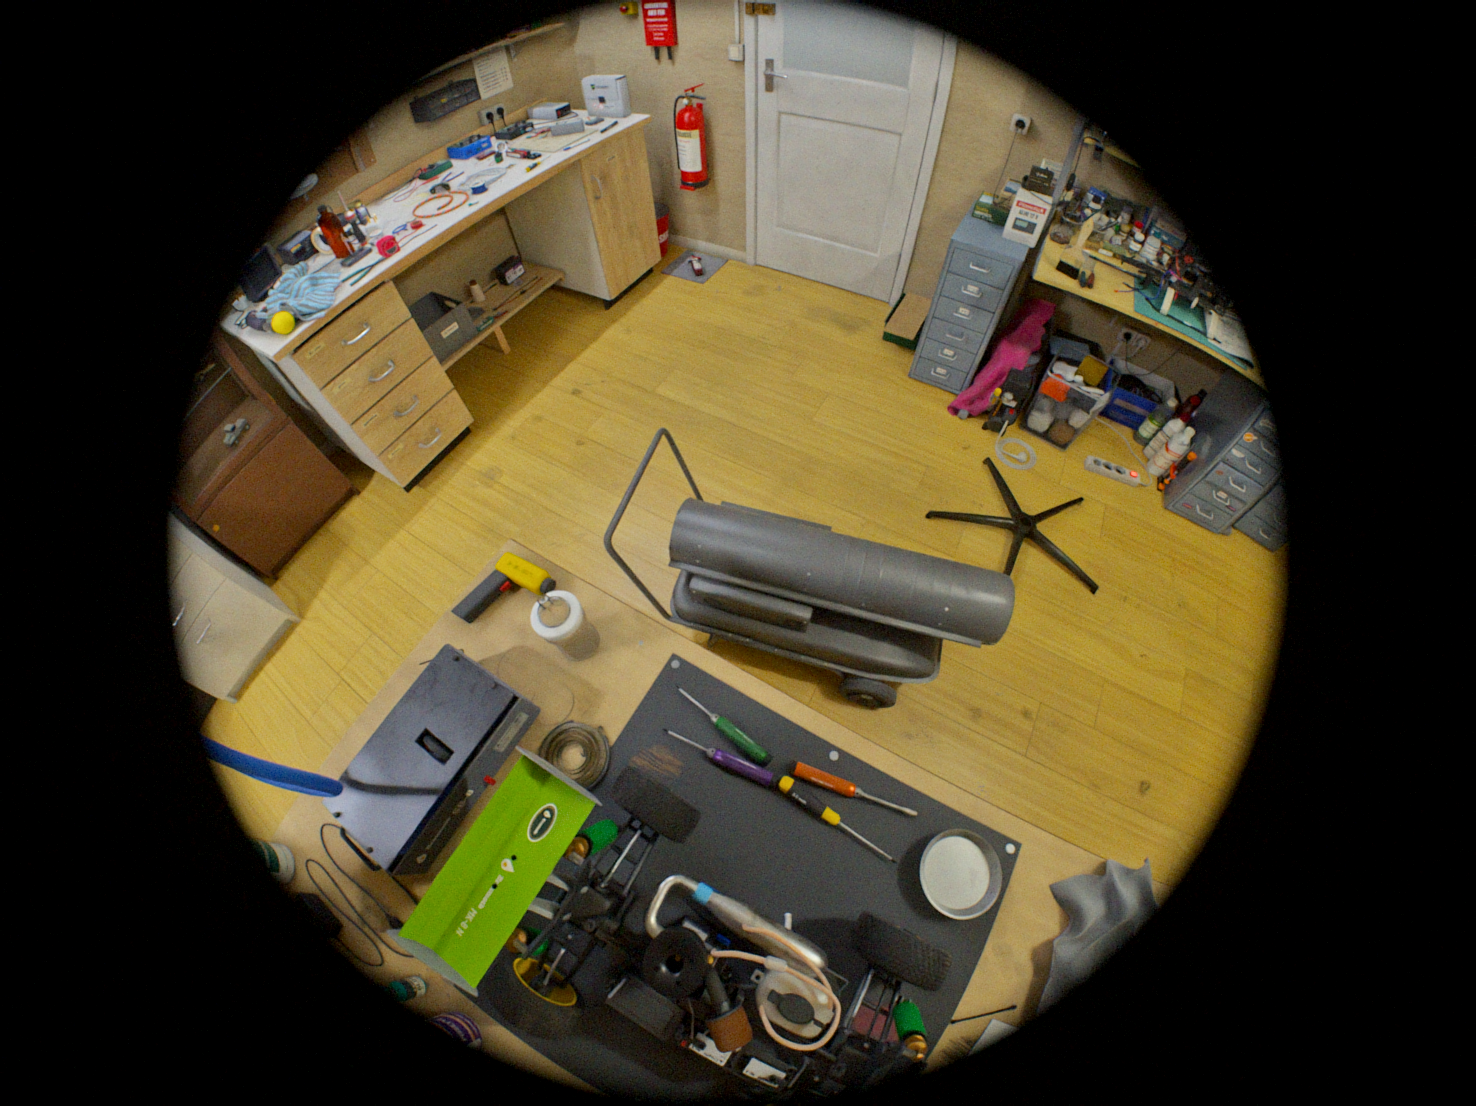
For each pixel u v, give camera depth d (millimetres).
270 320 1265
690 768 667
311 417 1943
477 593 782
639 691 726
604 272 2416
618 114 2078
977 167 1861
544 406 2274
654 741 687
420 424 1874
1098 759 1406
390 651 1669
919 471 2004
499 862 440
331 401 1513
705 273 2793
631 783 547
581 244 2332
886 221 2261
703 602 1422
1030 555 1787
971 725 1487
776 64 1902
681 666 741
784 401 2235
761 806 639
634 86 2271
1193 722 1433
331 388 1494
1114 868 560
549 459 2102
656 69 2146
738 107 2145
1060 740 1445
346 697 1582
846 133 2025
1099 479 1961
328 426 1863
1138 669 1543
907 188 2087
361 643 1687
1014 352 1953
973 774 1412
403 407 1774
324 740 1505
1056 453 2038
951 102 1704
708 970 425
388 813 556
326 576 1837
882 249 2383
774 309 2601
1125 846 1266
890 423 2146
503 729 631
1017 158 1747
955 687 1550
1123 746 1419
